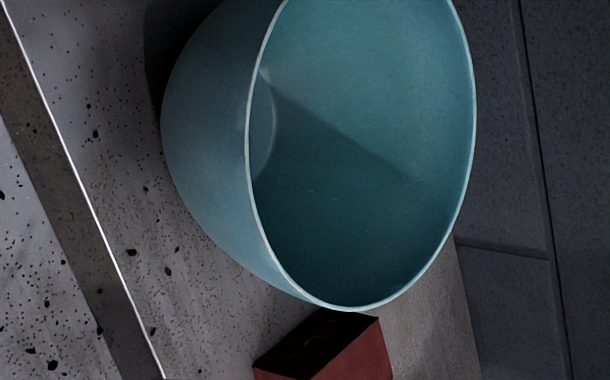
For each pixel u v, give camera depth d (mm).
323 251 580
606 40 610
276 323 654
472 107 560
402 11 544
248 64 435
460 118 568
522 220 741
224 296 615
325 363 623
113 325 559
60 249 521
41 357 527
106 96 522
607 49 613
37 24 484
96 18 507
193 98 466
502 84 681
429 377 800
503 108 692
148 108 543
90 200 528
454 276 795
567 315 767
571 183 691
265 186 603
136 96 536
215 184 462
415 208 582
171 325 588
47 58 492
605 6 597
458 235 795
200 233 590
